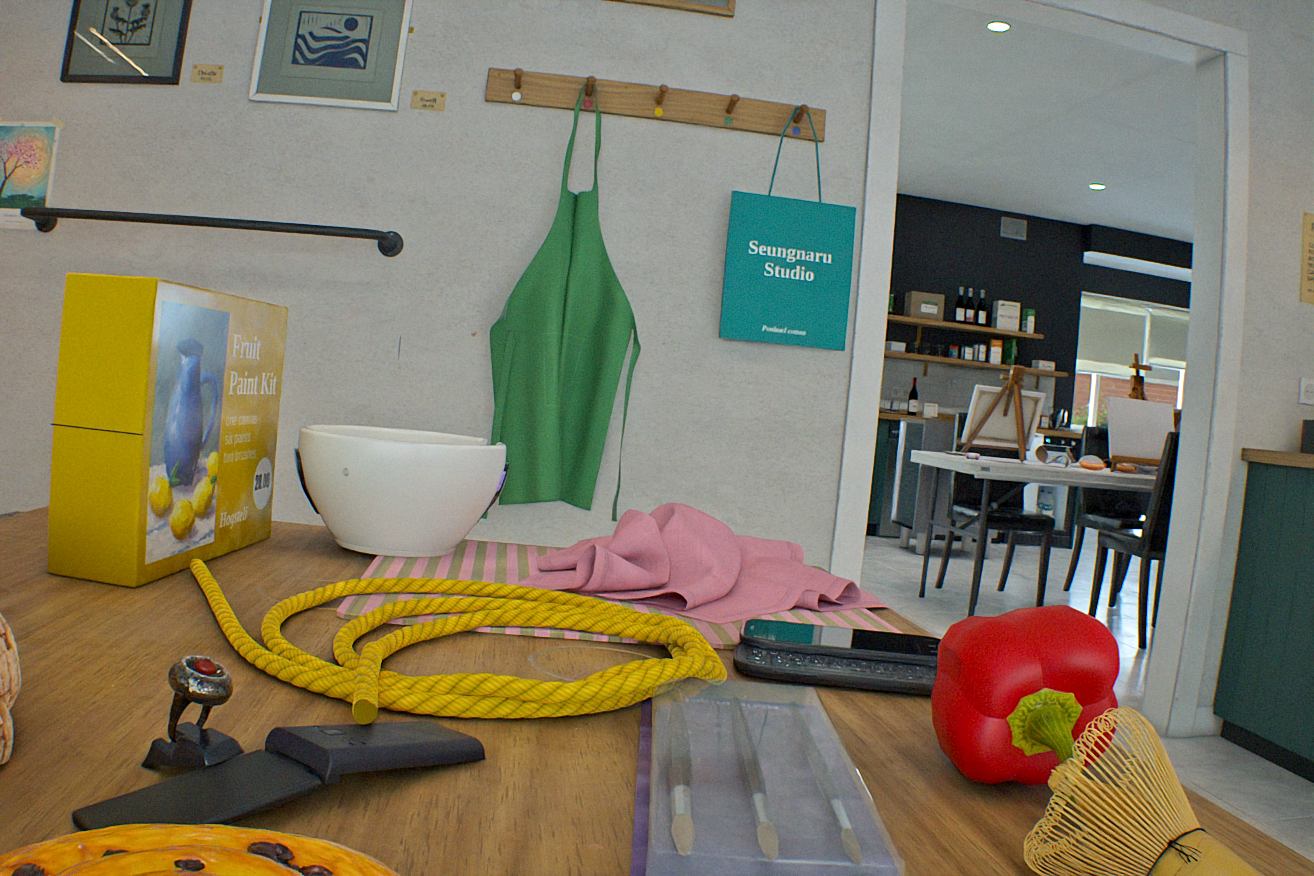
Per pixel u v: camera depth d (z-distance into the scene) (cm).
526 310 263.8
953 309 834.3
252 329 74.3
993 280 837.0
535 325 262.2
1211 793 242.9
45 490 258.3
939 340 834.1
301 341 264.0
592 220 263.7
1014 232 836.2
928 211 829.0
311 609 59.9
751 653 56.6
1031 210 818.8
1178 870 25.9
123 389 58.4
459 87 265.3
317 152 262.3
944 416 834.8
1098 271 1035.9
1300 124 291.4
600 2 268.0
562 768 38.8
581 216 263.3
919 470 683.2
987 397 512.6
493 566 79.0
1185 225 779.1
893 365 830.3
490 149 266.8
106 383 58.4
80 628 48.6
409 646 54.4
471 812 33.7
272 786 31.3
